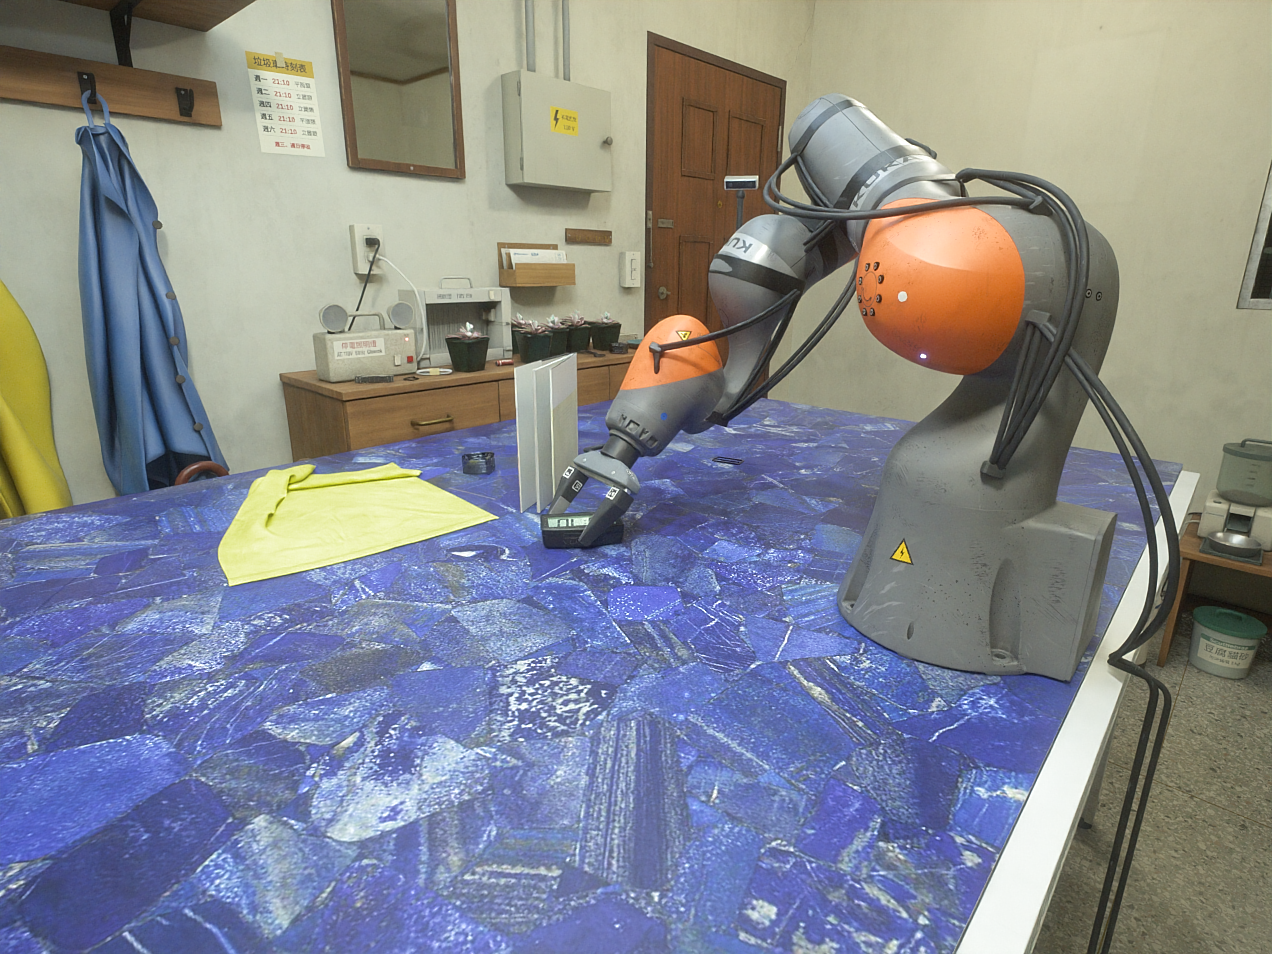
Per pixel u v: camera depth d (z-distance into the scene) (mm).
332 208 1758
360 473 1259
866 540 776
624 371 2125
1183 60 2301
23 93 1297
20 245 1348
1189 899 1459
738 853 468
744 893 438
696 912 425
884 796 519
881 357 3205
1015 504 664
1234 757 1885
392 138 1823
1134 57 2385
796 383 3536
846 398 3365
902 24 2865
